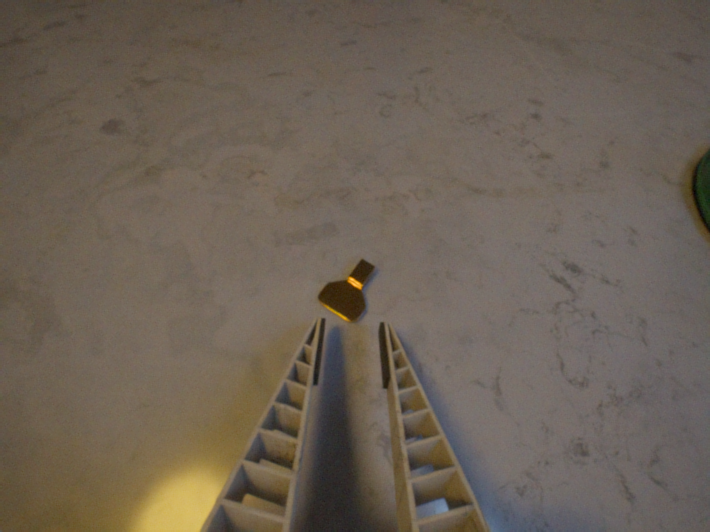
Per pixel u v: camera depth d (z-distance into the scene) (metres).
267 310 0.171
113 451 0.132
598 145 0.285
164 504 0.125
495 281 0.197
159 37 0.302
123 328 0.159
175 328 0.161
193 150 0.228
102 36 0.292
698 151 0.297
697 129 0.317
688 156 0.291
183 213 0.199
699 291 0.210
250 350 0.160
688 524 0.140
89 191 0.200
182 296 0.171
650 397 0.169
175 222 0.195
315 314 0.173
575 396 0.165
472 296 0.189
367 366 0.161
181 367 0.152
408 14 0.387
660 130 0.309
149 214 0.196
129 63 0.275
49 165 0.207
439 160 0.251
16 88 0.243
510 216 0.227
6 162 0.205
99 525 0.120
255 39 0.318
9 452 0.129
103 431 0.136
